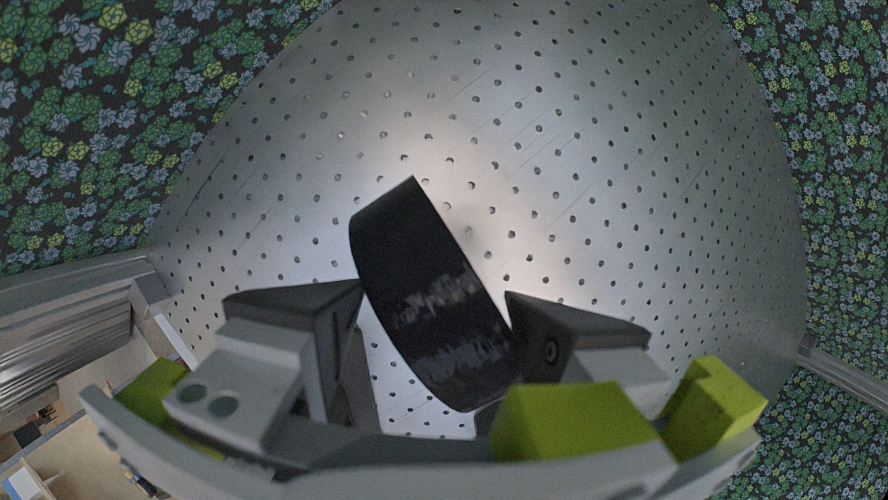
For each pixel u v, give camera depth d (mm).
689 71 173
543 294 216
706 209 195
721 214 193
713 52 163
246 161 212
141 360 1309
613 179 199
